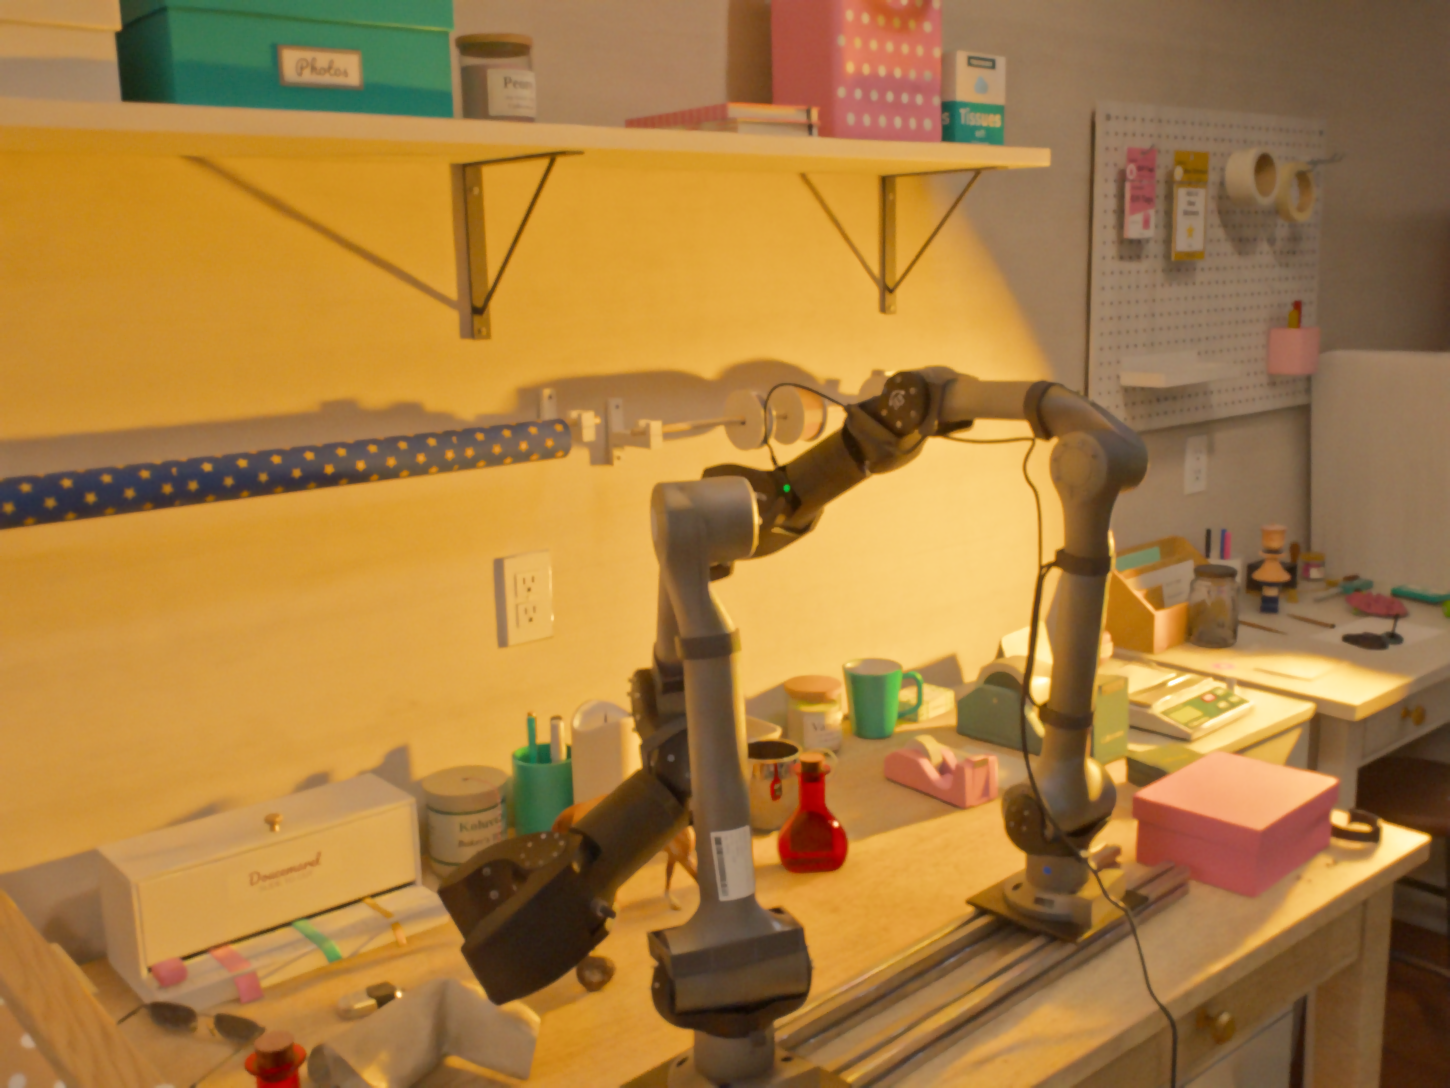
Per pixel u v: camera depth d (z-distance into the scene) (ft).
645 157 5.215
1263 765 5.525
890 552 7.137
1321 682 7.310
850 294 6.714
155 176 4.599
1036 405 4.445
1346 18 9.340
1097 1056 4.102
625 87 5.734
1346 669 7.522
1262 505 9.471
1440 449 8.926
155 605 4.782
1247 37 8.611
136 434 4.668
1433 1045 8.415
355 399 5.153
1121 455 4.279
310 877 4.780
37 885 4.653
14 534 4.466
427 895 4.987
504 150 4.734
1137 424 8.266
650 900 5.082
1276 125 8.816
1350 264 9.814
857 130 5.760
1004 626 7.824
